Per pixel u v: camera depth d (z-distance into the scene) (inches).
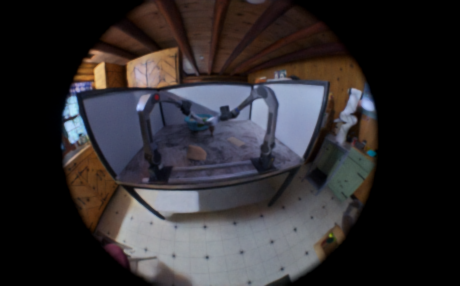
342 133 22.08
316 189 33.38
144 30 20.15
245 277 10.19
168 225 27.89
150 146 13.80
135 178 16.36
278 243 19.64
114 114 15.63
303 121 20.99
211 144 30.91
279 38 34.07
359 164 14.83
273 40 38.67
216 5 13.49
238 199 33.59
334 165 31.91
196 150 24.77
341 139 21.94
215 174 19.54
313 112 17.05
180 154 25.91
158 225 26.70
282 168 19.82
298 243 16.42
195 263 15.40
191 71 141.17
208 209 29.93
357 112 18.60
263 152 17.99
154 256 13.52
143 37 23.00
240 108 20.46
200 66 117.60
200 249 20.76
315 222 20.98
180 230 26.94
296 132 24.27
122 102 18.17
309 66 46.24
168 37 35.23
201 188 18.60
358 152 16.16
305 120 20.21
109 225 15.73
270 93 13.24
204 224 30.63
